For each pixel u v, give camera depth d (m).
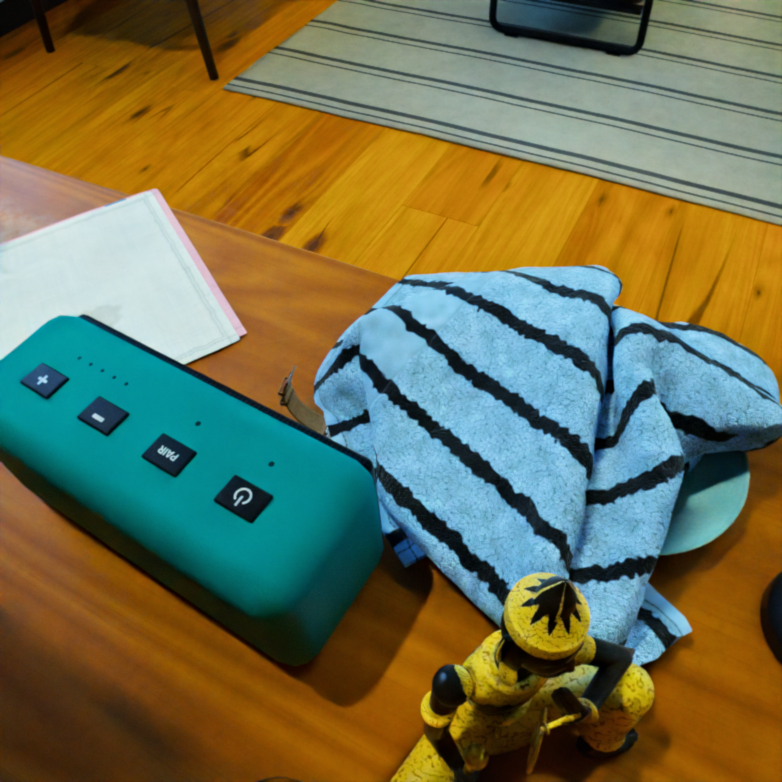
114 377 0.296
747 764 0.262
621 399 0.305
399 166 1.492
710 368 0.307
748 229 1.304
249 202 1.434
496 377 0.332
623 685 0.233
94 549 0.336
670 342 0.312
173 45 1.957
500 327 0.343
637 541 0.272
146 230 0.496
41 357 0.306
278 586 0.234
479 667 0.220
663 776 0.261
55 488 0.277
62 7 2.210
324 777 0.267
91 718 0.285
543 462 0.294
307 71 1.792
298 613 0.244
